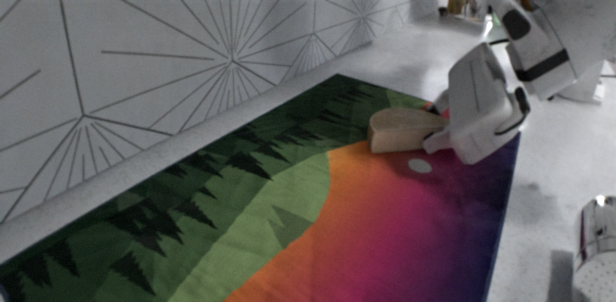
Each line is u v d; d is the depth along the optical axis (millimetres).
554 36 349
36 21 302
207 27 480
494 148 374
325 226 348
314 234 338
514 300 281
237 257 310
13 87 301
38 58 313
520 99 363
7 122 304
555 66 355
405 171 435
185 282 285
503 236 345
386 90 659
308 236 335
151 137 454
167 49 437
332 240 332
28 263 287
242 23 534
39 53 313
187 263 302
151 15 404
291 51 663
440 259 317
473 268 309
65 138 360
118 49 382
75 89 354
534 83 373
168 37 433
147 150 451
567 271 306
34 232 319
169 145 463
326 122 537
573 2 337
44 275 278
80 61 350
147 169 416
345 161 448
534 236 346
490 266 311
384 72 748
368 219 359
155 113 449
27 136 324
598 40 327
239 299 275
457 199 392
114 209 353
